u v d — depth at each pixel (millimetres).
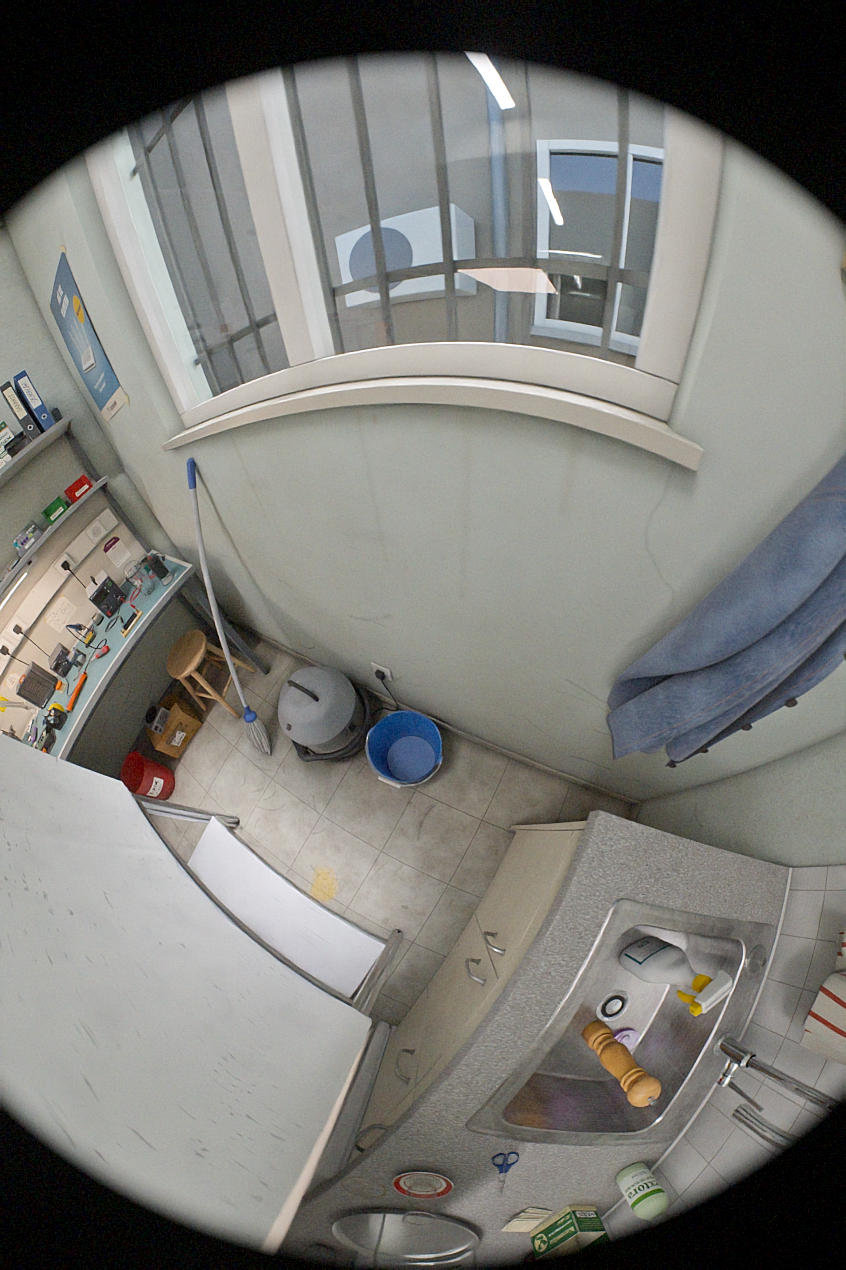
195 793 1307
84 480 594
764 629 167
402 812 1245
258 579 1079
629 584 391
